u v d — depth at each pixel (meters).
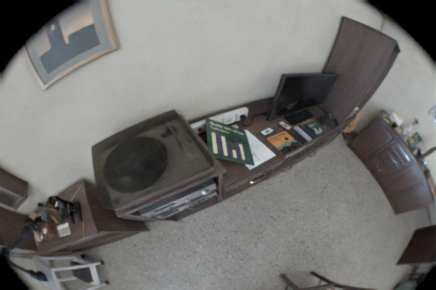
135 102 0.589
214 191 0.938
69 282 0.674
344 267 1.014
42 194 0.581
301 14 0.333
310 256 1.170
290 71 0.840
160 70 0.502
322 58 0.780
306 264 1.123
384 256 0.927
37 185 0.504
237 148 0.907
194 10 0.262
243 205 1.496
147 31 0.292
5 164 0.208
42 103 0.262
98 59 0.297
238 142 0.944
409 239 0.910
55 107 0.329
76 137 0.530
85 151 0.637
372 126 1.336
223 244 1.289
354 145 1.781
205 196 0.924
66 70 0.234
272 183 1.617
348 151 1.861
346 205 1.447
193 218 1.422
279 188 1.586
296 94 0.850
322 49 0.672
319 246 1.222
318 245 1.229
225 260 1.200
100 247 1.154
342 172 1.681
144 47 0.359
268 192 1.565
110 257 1.108
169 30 0.328
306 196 1.532
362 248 1.109
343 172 1.681
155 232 1.327
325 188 1.574
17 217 0.358
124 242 1.234
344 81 0.828
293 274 1.072
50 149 0.452
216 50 0.514
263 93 0.974
